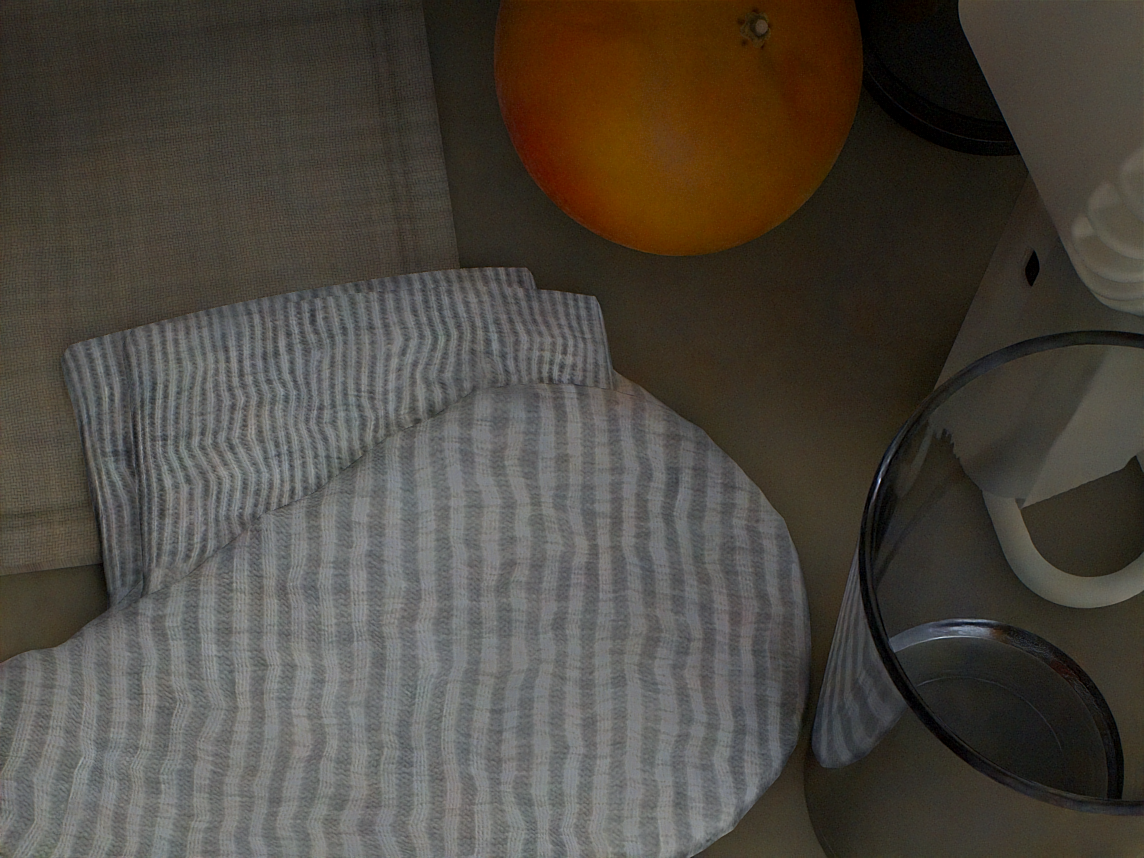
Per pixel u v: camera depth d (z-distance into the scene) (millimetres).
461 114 471
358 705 427
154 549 436
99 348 451
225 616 429
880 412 459
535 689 427
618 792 423
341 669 428
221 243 460
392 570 431
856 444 457
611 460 438
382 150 465
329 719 426
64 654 424
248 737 424
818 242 466
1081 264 340
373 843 417
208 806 416
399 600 430
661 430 443
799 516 454
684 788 426
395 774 423
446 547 431
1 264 459
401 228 461
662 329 462
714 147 424
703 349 461
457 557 431
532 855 418
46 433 452
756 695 437
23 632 447
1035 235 377
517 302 448
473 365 441
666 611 434
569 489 435
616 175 427
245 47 469
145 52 469
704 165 425
